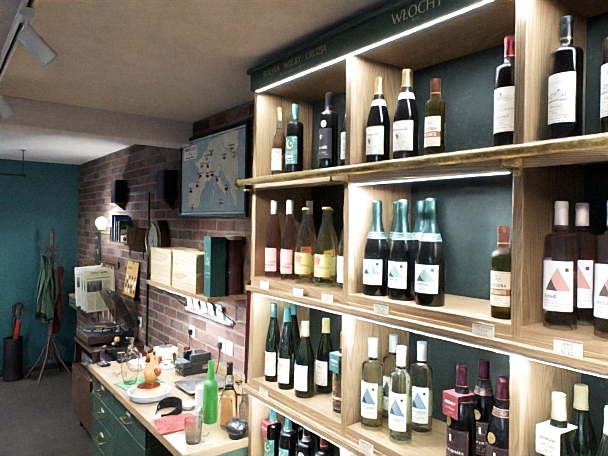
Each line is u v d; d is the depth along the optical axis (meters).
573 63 1.172
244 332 2.930
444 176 1.396
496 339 1.246
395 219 1.763
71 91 2.758
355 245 1.737
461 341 1.323
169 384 2.961
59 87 2.679
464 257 1.712
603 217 1.358
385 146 1.686
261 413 2.256
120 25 1.814
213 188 3.260
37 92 2.791
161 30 1.856
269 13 1.691
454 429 1.390
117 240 4.492
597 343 1.072
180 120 3.502
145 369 2.978
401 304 1.522
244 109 2.971
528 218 1.227
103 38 1.947
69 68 2.339
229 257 2.876
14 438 4.261
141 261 4.427
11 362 5.753
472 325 1.297
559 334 1.137
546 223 1.279
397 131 1.599
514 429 1.221
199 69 2.324
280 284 2.056
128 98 2.896
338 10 1.659
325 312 2.316
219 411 2.553
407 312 1.502
